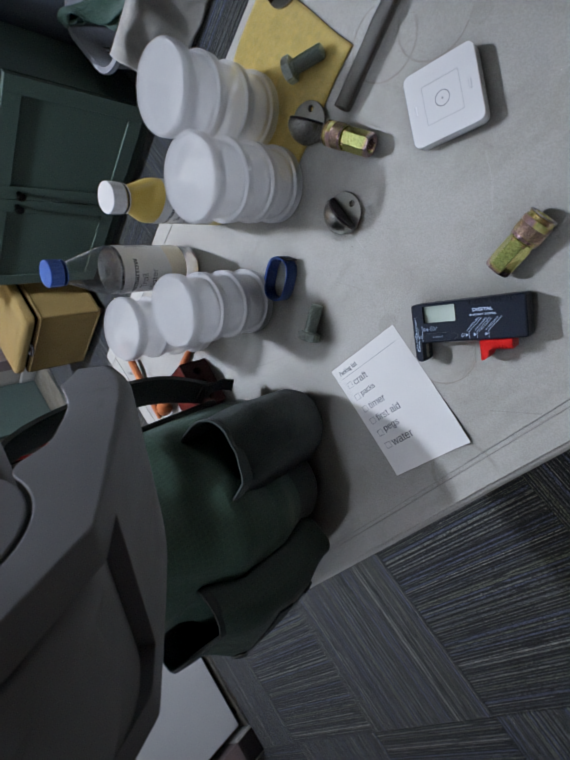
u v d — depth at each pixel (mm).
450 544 1332
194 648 555
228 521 441
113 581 119
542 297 379
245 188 564
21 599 78
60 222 1828
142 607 129
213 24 1454
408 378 477
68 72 1497
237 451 427
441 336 419
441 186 411
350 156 462
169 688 2307
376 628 1608
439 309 418
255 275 587
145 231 1956
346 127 438
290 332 571
